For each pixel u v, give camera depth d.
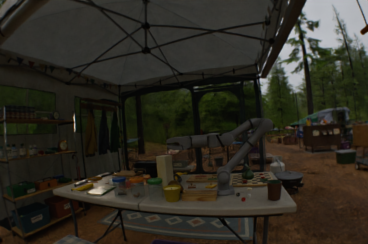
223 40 2.755
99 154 3.012
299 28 15.018
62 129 2.464
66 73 2.539
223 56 3.069
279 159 3.414
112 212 2.339
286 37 1.512
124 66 3.428
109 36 2.381
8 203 1.477
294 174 2.484
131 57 3.175
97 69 2.994
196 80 3.509
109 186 1.155
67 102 2.597
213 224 1.906
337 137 5.120
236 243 1.484
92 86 3.150
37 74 1.996
